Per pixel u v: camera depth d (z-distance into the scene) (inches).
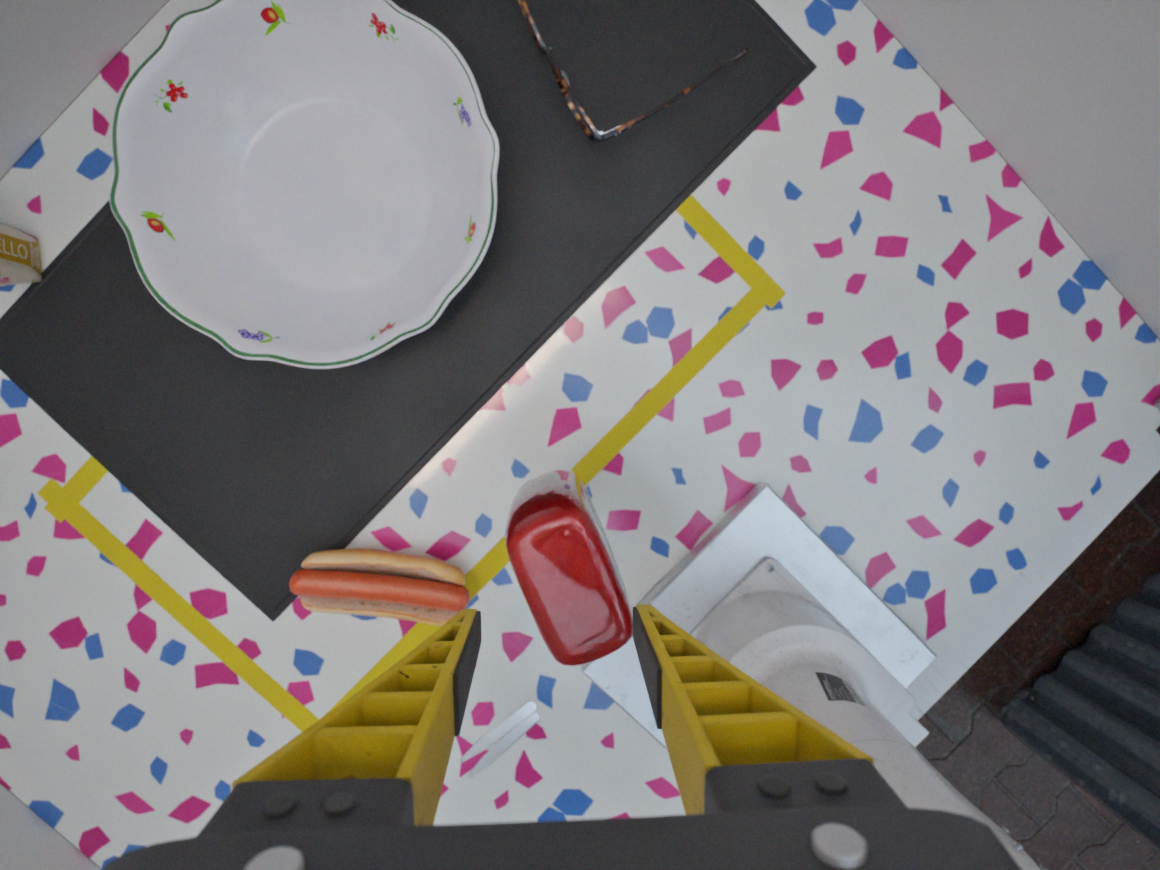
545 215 19.15
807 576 19.74
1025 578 20.98
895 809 2.96
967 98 19.11
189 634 19.52
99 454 18.92
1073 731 45.20
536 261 19.23
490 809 20.41
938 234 19.92
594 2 18.80
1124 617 49.32
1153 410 20.71
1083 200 18.69
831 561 19.75
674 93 19.11
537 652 20.14
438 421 19.40
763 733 4.28
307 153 18.27
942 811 2.98
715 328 19.73
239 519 19.28
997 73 17.62
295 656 19.74
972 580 20.76
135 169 16.15
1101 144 16.82
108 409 18.85
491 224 16.40
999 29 16.53
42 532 19.07
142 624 19.42
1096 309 20.37
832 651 16.84
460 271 16.62
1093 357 20.47
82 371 18.73
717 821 2.87
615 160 19.15
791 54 19.21
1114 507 20.99
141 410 18.90
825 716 14.04
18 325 18.54
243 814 3.30
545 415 19.65
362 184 18.41
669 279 19.57
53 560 19.14
